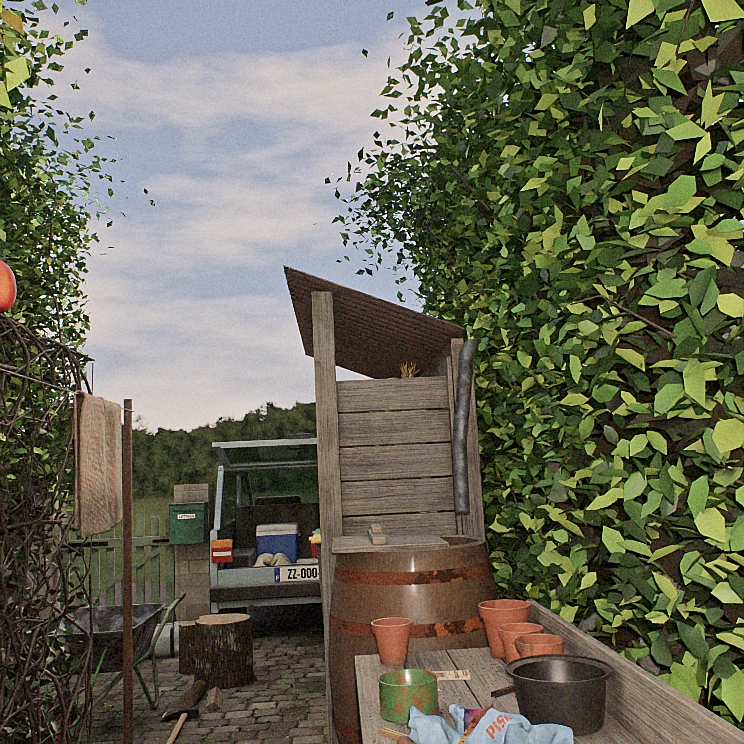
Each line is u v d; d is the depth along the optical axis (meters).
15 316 2.662
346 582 2.118
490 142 2.541
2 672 2.553
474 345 2.575
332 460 2.622
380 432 2.677
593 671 1.400
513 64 2.321
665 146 1.273
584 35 1.586
